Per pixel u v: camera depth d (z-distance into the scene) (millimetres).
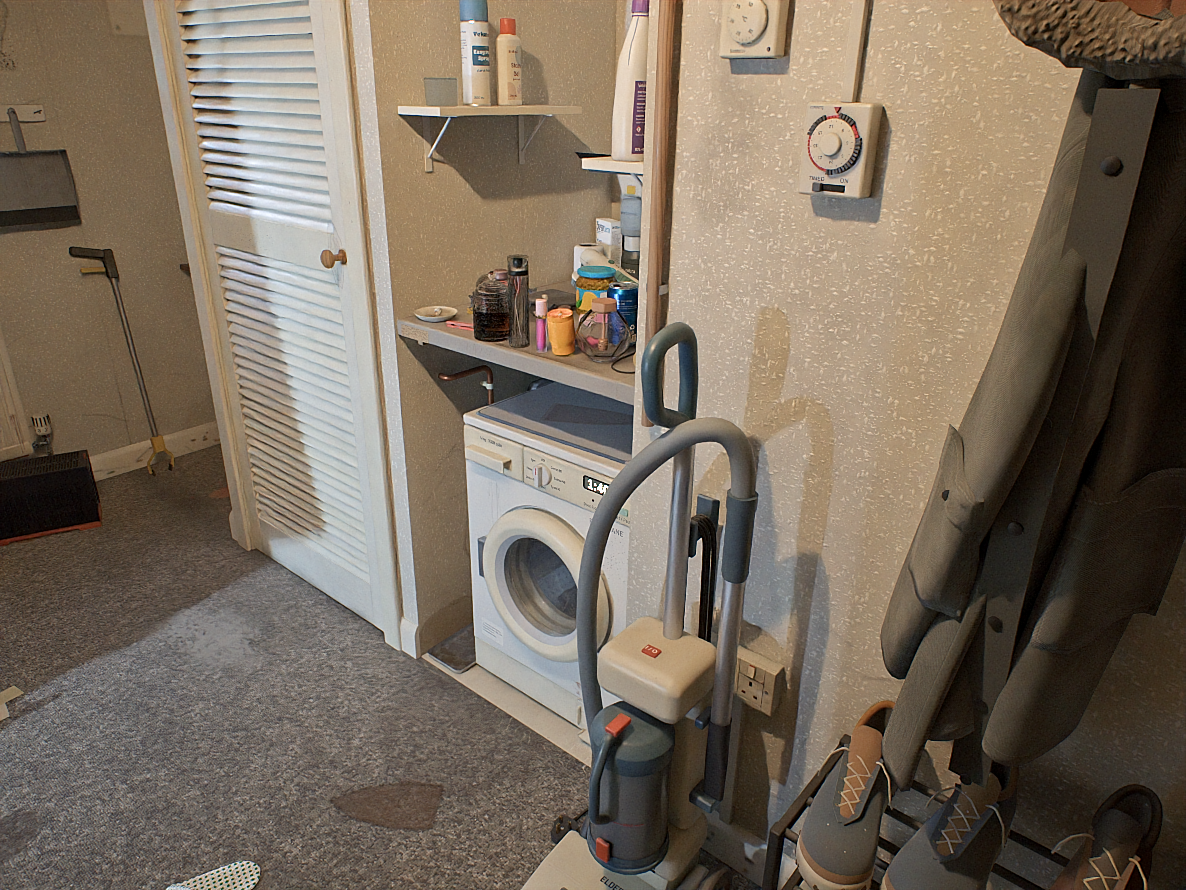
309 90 1749
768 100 1098
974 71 932
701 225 1220
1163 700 997
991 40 913
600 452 1619
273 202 1964
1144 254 712
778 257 1155
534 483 1689
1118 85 741
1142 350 774
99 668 2074
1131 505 811
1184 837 1028
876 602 1215
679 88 1178
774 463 1259
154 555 2573
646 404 1085
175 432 3238
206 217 2179
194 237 2220
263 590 2405
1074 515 800
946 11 933
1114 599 855
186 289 3125
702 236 1225
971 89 939
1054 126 898
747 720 1452
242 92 1905
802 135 1082
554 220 2090
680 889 1435
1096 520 778
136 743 1841
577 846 1507
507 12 1803
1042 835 1151
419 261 1798
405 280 1782
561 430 1721
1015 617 830
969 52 930
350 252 1772
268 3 1738
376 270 1774
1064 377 725
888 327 1082
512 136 1908
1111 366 755
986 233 973
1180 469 840
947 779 1224
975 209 973
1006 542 808
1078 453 758
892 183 1026
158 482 3043
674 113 1195
